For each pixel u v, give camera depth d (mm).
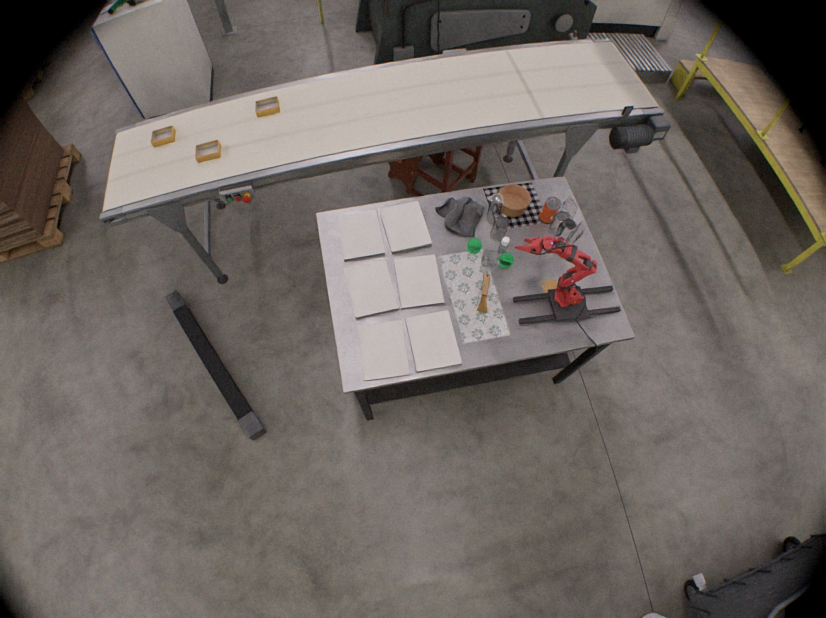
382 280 1749
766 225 2855
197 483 2250
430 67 2125
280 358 2502
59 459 2288
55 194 2837
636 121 1996
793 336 2532
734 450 2280
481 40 3007
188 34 2819
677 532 2133
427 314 1697
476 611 2024
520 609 2023
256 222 2851
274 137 2008
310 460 2293
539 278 1770
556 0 2779
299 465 2284
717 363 2470
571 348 1658
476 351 1657
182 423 2367
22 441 2322
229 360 2500
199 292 2665
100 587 2046
